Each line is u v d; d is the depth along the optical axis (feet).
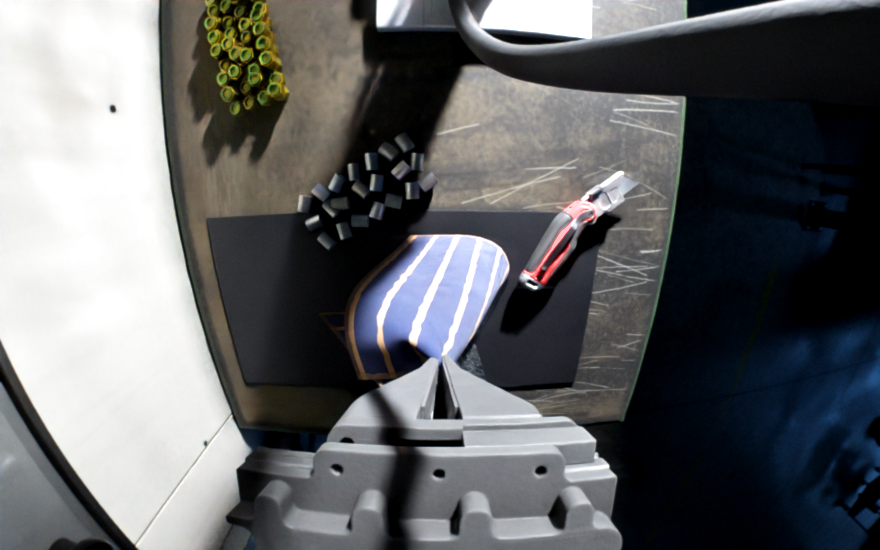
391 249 1.058
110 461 0.662
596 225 1.047
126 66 0.712
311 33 0.834
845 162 3.822
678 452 5.825
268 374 1.210
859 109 2.971
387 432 0.218
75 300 0.622
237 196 0.989
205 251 1.045
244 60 0.792
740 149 3.812
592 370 1.251
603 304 1.153
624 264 1.104
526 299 1.128
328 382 1.225
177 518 0.865
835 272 4.545
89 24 0.551
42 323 0.524
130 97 0.753
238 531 1.090
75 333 0.616
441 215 1.026
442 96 0.914
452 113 0.932
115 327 0.752
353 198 1.007
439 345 0.492
